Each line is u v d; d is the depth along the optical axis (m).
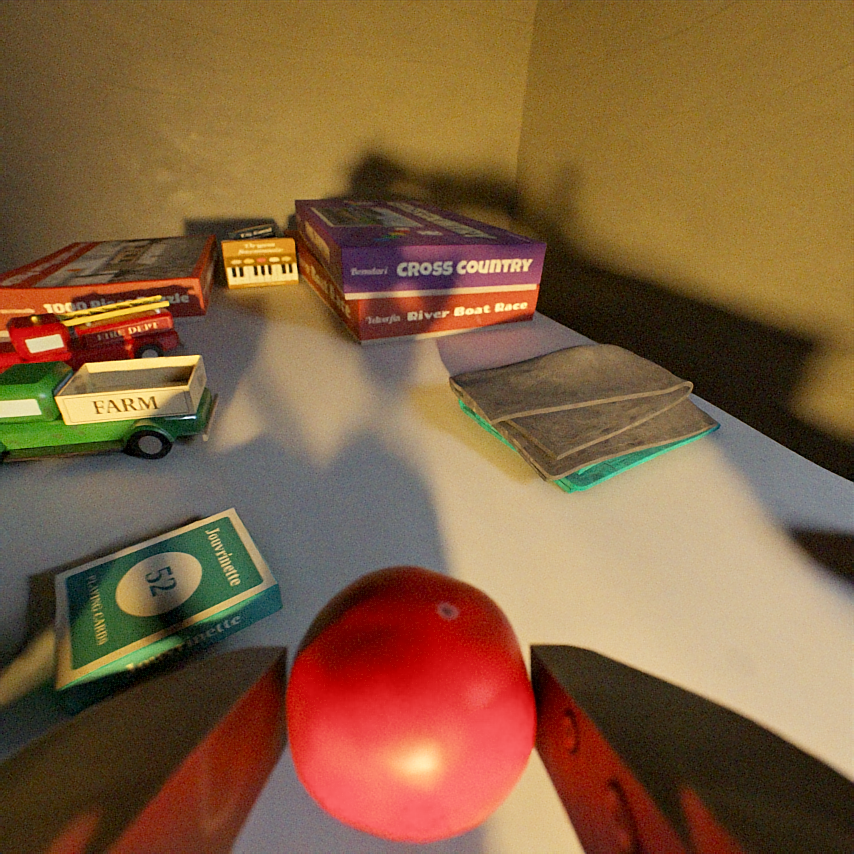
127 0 1.604
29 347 0.378
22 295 0.496
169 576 0.216
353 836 0.149
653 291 1.746
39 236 1.784
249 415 0.383
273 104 1.860
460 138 2.218
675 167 1.544
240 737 0.083
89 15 1.594
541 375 0.393
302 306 0.647
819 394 1.256
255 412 0.388
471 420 0.392
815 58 1.220
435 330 0.559
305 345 0.522
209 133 1.824
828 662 0.212
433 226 0.619
